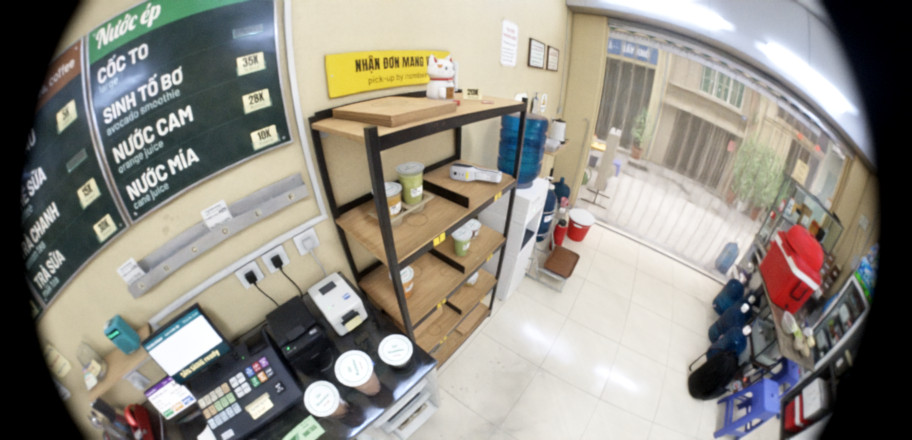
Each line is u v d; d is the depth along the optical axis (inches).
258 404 16.14
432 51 32.98
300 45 19.19
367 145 17.64
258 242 24.37
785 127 60.79
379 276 41.37
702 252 84.76
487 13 38.15
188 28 8.29
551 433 38.81
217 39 11.46
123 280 8.91
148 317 11.83
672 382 40.83
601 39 69.19
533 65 59.13
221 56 12.75
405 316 30.85
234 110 16.49
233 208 20.35
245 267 23.22
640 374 46.44
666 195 135.88
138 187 9.79
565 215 104.66
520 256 62.51
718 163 156.19
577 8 63.63
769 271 29.66
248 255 23.20
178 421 9.57
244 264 23.37
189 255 16.11
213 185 17.75
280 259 26.39
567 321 65.50
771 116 71.79
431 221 31.77
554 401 45.73
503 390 49.75
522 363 55.67
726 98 109.09
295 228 27.90
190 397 12.74
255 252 23.83
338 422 18.09
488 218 60.74
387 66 28.65
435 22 31.06
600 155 193.77
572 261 78.01
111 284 7.24
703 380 32.62
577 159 103.13
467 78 42.57
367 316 30.27
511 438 39.13
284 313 23.61
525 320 67.05
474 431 41.25
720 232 97.76
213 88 13.65
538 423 41.51
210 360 15.00
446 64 24.58
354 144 30.88
